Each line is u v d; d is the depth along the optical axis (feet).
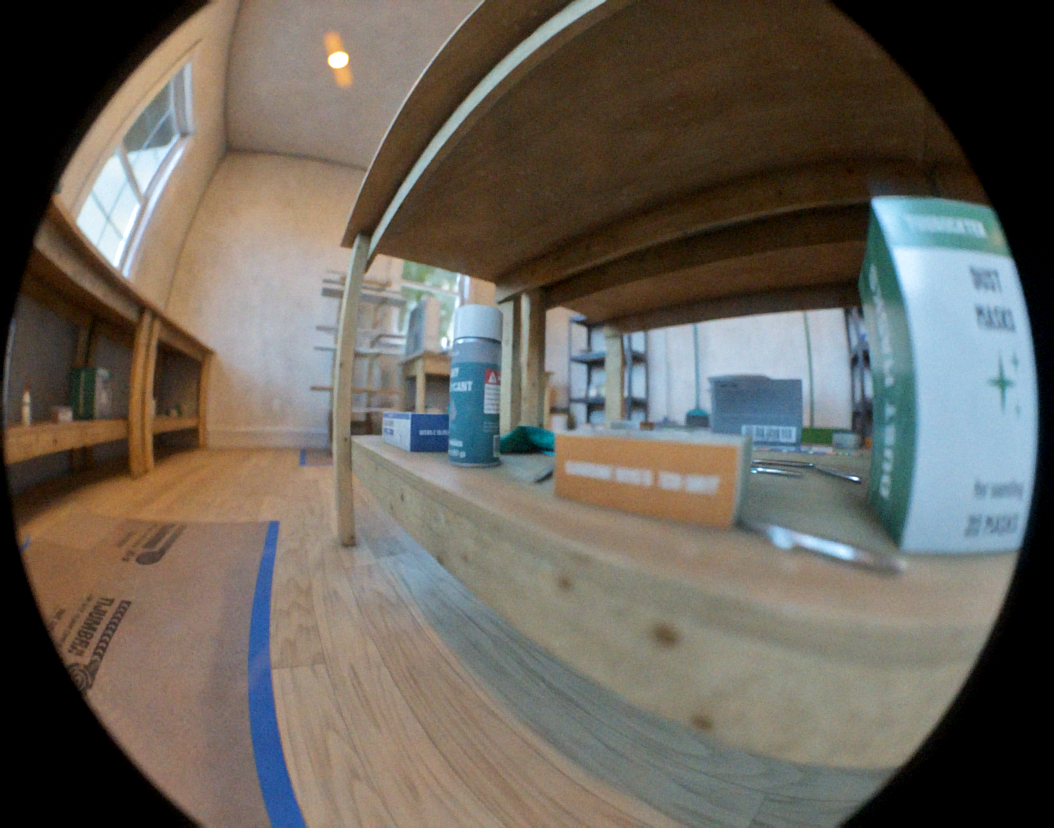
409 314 9.645
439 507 0.891
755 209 1.293
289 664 0.843
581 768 0.562
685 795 0.350
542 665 1.140
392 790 0.410
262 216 6.387
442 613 1.530
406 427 1.663
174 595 0.849
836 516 0.439
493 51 0.718
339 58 3.298
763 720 0.188
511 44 0.678
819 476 0.859
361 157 7.687
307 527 2.478
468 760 0.598
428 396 10.704
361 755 0.520
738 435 0.744
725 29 0.332
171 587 0.892
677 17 0.372
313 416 8.217
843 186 0.767
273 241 6.827
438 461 1.344
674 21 0.400
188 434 5.537
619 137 1.250
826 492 0.633
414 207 1.994
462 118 0.963
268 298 7.030
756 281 2.659
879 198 0.595
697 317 3.590
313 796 0.271
